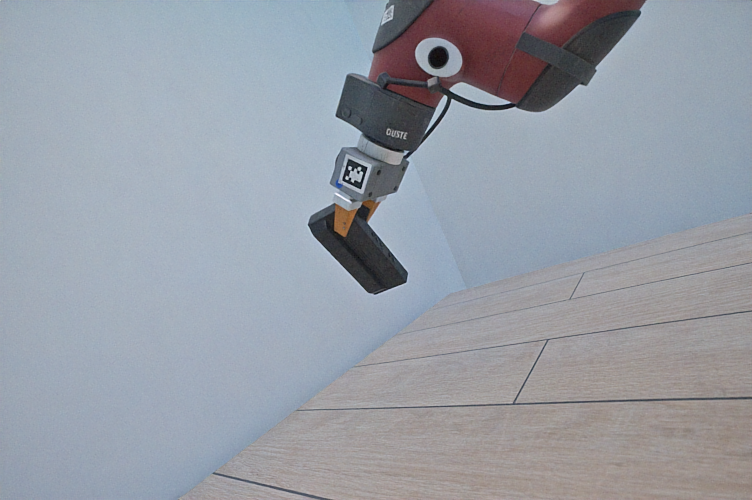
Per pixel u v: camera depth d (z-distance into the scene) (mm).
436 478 345
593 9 282
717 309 432
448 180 1371
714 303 448
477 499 299
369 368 767
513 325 664
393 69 359
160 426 587
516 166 1216
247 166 864
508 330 649
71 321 547
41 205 563
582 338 501
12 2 619
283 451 540
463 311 907
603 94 1030
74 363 535
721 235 674
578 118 1079
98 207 617
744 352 341
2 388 478
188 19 868
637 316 497
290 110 1027
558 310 643
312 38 1206
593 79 1034
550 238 1211
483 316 795
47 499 477
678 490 238
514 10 314
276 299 813
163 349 623
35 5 643
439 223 1438
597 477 272
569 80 320
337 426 549
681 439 275
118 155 665
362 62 1391
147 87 744
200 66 853
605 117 1040
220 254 750
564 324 573
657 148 991
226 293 734
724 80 886
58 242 564
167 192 709
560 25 297
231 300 737
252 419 695
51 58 635
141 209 665
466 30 325
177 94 788
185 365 640
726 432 266
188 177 749
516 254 1291
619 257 804
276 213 884
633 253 790
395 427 474
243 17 1004
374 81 376
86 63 673
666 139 975
